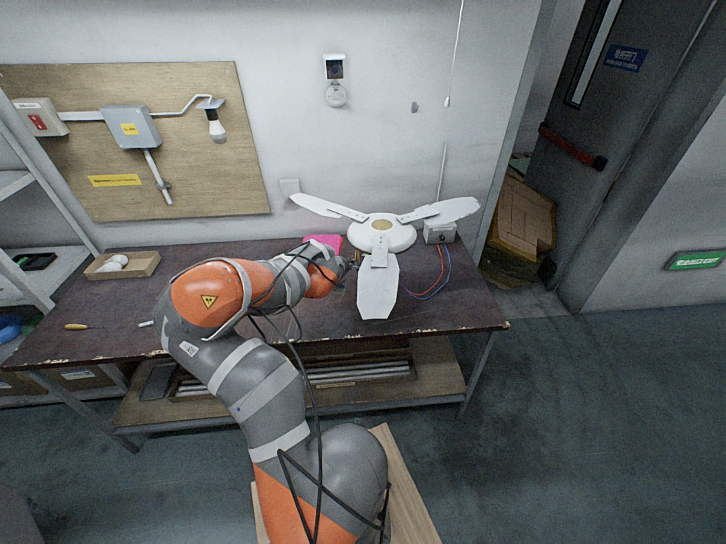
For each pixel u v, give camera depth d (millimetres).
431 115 1328
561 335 2192
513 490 1506
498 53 1206
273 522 497
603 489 1509
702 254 2005
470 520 1421
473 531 1392
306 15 1080
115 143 1270
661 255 2015
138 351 1112
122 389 1739
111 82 1138
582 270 2195
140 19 1049
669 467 1579
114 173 1346
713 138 1521
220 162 1356
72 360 1087
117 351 1113
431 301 1282
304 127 1312
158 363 1752
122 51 1099
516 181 2217
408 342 1808
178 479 1553
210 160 1347
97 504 1483
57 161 1295
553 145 2376
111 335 1166
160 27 1067
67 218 1428
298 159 1397
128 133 1202
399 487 891
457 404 1824
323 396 1596
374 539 696
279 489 503
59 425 1759
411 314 1230
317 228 1641
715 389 1888
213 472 1574
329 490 512
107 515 1451
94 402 1857
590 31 1979
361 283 909
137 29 1065
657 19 1566
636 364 2017
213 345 584
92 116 1188
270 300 660
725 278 2226
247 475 1562
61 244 1566
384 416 1775
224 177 1400
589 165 2032
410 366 1717
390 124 1336
